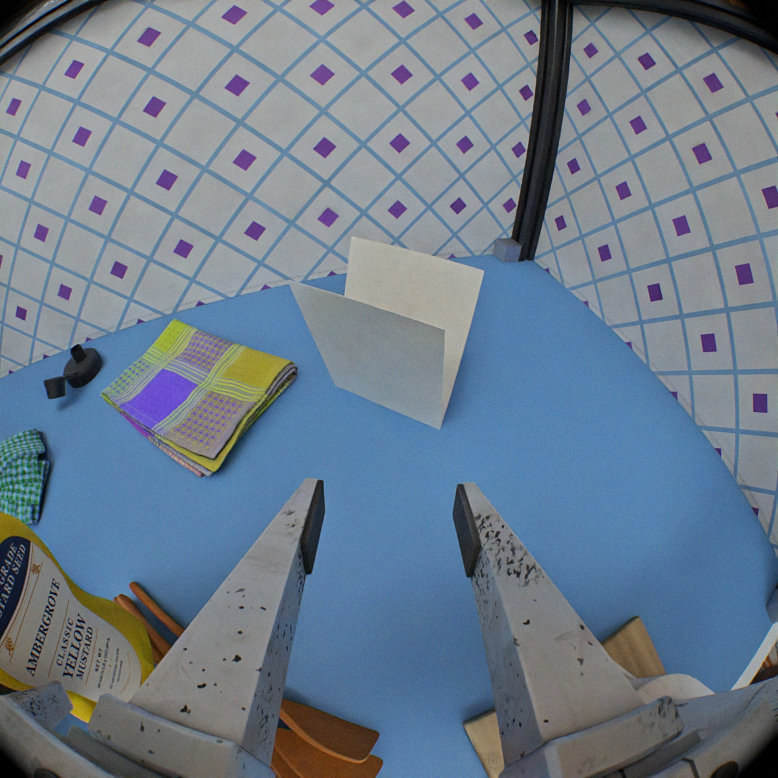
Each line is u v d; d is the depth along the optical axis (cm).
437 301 31.9
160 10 18.6
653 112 28.0
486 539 9.4
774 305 22.1
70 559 24.4
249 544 28.7
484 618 8.1
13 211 27.1
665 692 11.5
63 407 38.2
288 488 32.8
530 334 49.3
